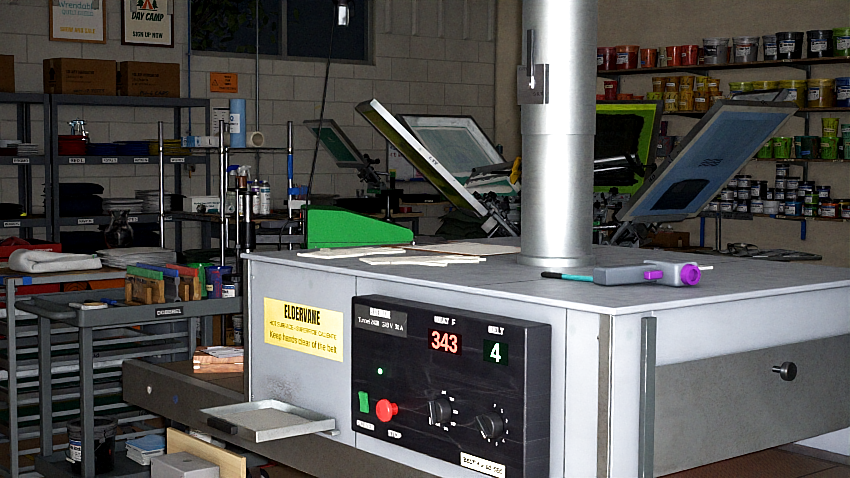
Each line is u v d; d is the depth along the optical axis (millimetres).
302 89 9876
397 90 10497
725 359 1991
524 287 2059
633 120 7055
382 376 2190
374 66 10323
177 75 8699
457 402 2026
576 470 1896
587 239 2436
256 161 9645
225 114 9437
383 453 2299
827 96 8109
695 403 1948
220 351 3237
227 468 2846
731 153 5569
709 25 9269
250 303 2661
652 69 9221
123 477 4521
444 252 2690
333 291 2407
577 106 2391
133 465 4807
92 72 8296
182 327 6770
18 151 7973
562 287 2062
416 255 2635
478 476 2083
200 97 9294
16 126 8402
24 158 7949
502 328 1928
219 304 4732
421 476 2280
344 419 2398
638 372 1864
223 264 6832
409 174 10637
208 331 5202
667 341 1904
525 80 2417
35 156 7995
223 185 6797
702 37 9326
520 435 1907
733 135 5423
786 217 8348
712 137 5342
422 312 2089
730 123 5310
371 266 2394
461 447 2023
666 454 1910
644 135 6960
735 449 2025
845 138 7996
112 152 8386
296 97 9844
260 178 9679
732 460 2345
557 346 1917
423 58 10657
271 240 5942
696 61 8958
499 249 2755
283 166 9809
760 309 2055
